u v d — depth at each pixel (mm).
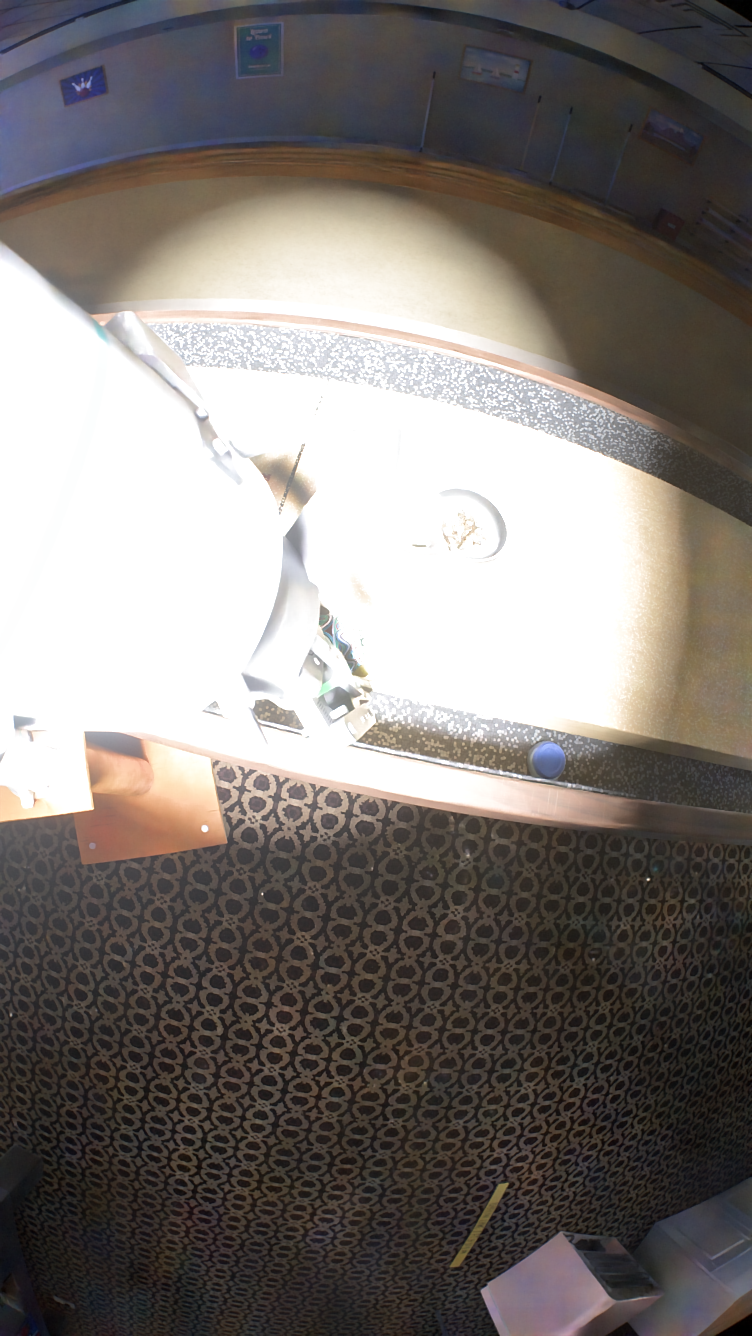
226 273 1595
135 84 2250
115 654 82
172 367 110
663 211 2994
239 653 118
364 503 159
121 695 93
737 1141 747
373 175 1057
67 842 1133
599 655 582
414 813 1217
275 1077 965
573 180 3244
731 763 596
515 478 663
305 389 699
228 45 1843
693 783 623
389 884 1158
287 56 2102
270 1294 568
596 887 1165
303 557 174
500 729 637
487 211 1118
